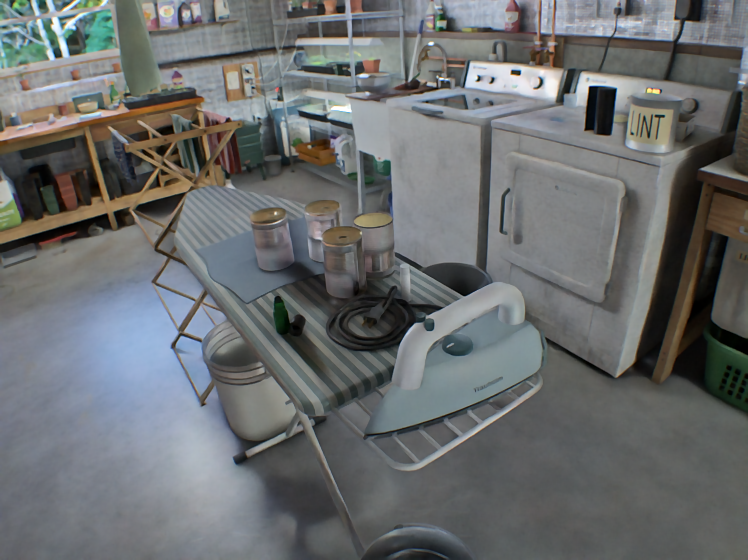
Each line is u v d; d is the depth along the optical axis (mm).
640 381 1845
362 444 1682
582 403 1773
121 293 2729
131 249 3268
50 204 3292
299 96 4759
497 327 673
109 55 3859
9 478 1561
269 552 1329
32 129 3124
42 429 1782
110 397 1947
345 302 867
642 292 1684
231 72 4278
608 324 1796
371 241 892
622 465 1506
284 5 4479
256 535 1380
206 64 4153
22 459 1642
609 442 1597
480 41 2831
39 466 1615
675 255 1756
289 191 4098
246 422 1667
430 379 606
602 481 1461
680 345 1795
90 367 2130
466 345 632
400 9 3254
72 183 3334
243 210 1303
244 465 1620
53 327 2443
